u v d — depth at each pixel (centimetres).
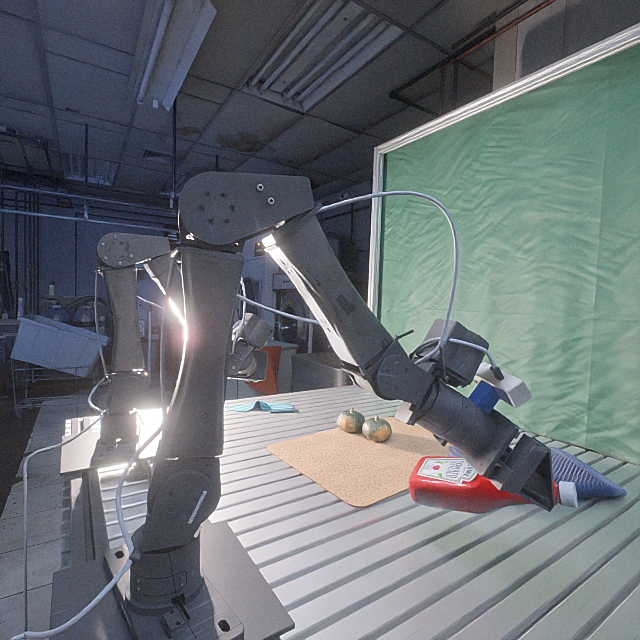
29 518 202.3
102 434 72.5
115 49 245.5
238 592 38.5
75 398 431.0
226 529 48.8
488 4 198.4
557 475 74.3
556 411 99.7
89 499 56.8
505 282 111.7
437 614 42.3
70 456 68.6
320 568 48.9
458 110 120.6
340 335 40.4
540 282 102.9
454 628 41.2
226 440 91.1
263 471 75.6
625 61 87.6
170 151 418.2
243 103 304.7
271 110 312.8
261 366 95.1
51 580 159.6
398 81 261.8
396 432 100.1
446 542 55.1
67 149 422.8
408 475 75.5
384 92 274.5
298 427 102.1
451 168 127.4
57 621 34.3
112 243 69.6
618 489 68.9
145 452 71.5
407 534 56.7
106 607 36.1
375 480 72.9
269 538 54.6
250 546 52.9
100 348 75.4
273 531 56.3
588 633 41.8
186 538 34.5
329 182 510.2
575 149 95.9
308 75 274.7
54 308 459.9
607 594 46.1
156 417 106.2
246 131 347.8
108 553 42.1
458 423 45.3
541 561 51.7
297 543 53.7
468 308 122.7
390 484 71.5
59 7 209.2
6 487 234.0
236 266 35.2
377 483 71.7
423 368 46.1
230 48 233.5
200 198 33.2
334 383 202.8
